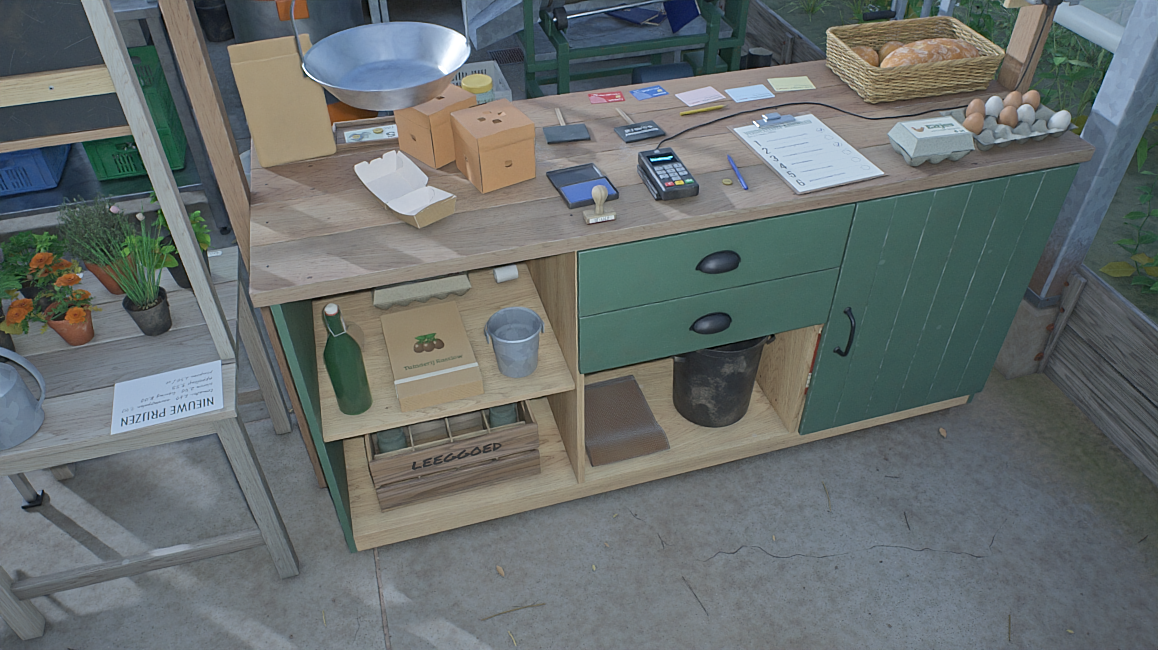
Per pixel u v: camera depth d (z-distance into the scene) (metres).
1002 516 2.217
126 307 1.797
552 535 2.178
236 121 3.888
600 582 2.074
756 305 1.900
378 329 2.094
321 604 2.028
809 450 2.391
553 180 1.779
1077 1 1.878
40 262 1.735
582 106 2.041
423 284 2.125
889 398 2.289
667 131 1.947
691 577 2.084
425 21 4.789
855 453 2.382
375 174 1.747
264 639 1.959
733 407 2.261
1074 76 3.492
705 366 2.152
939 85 2.057
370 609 2.019
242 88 1.703
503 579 2.081
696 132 1.943
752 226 1.744
